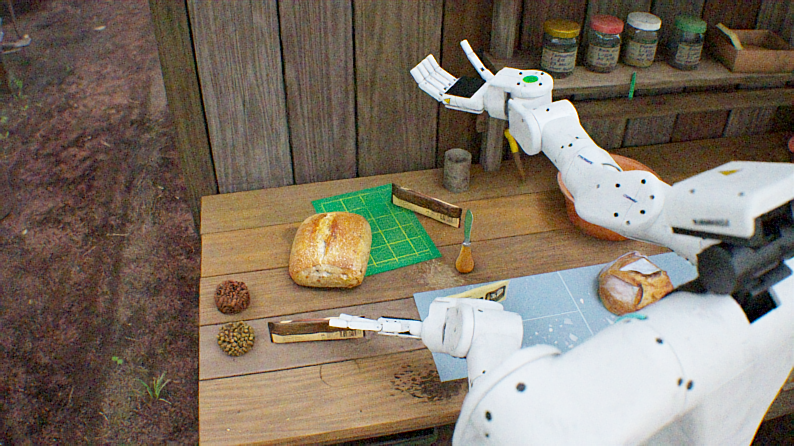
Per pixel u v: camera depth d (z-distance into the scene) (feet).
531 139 3.713
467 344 3.158
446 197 5.477
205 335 4.289
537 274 4.747
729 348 1.769
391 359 4.144
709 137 6.333
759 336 1.819
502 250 4.955
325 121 5.383
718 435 1.988
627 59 5.023
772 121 6.378
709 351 1.742
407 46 5.115
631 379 1.703
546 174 5.739
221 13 4.650
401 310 4.478
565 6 5.150
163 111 12.061
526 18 5.155
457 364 4.099
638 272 4.349
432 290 4.628
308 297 4.574
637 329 1.776
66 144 11.214
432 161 5.842
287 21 4.793
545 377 1.791
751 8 5.475
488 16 5.087
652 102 5.741
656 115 5.842
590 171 3.324
